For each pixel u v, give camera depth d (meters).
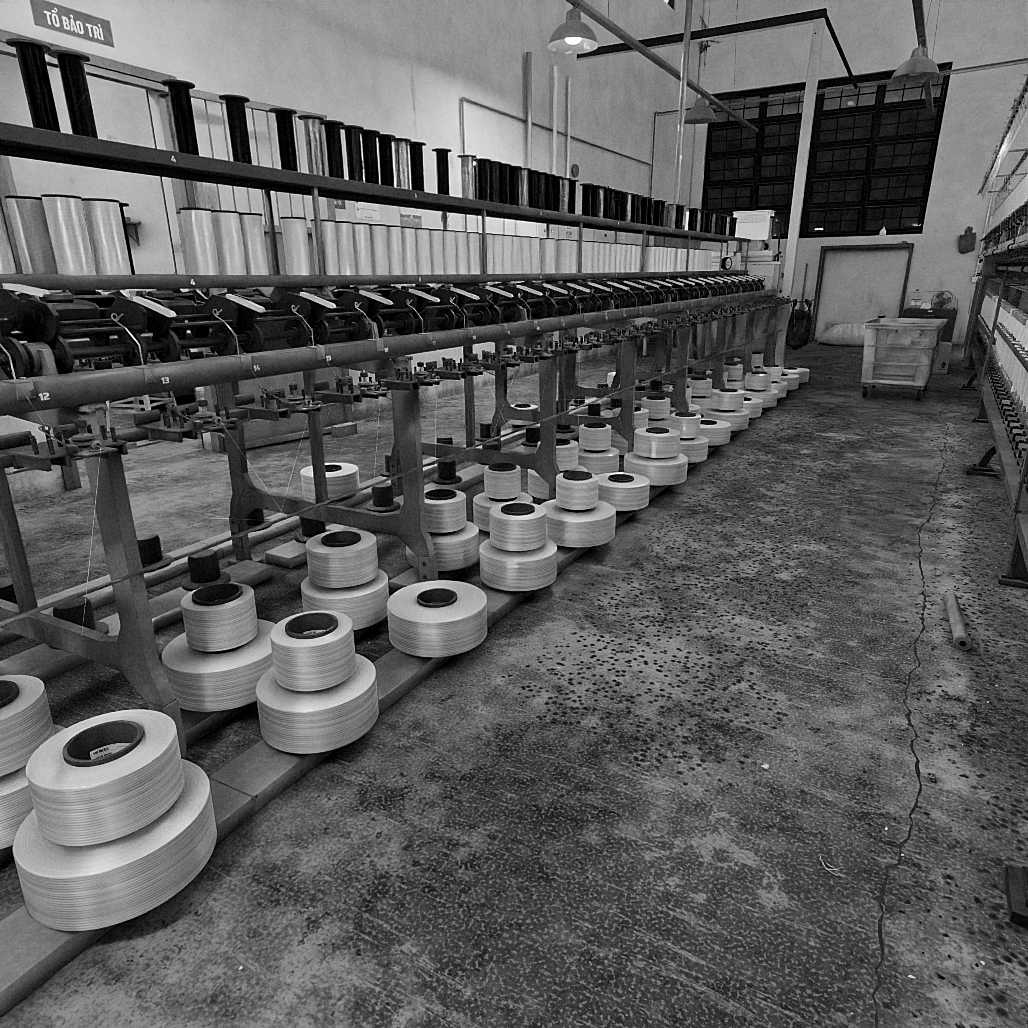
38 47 1.657
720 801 1.688
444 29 6.361
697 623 2.530
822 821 1.630
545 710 2.033
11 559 1.837
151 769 1.315
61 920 1.281
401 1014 1.218
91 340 2.221
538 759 1.831
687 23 5.422
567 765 1.808
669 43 7.464
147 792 1.315
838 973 1.288
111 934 1.372
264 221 4.988
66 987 1.277
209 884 1.474
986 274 8.446
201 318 1.947
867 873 1.495
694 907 1.413
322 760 1.834
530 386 7.763
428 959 1.310
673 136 11.650
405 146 2.749
